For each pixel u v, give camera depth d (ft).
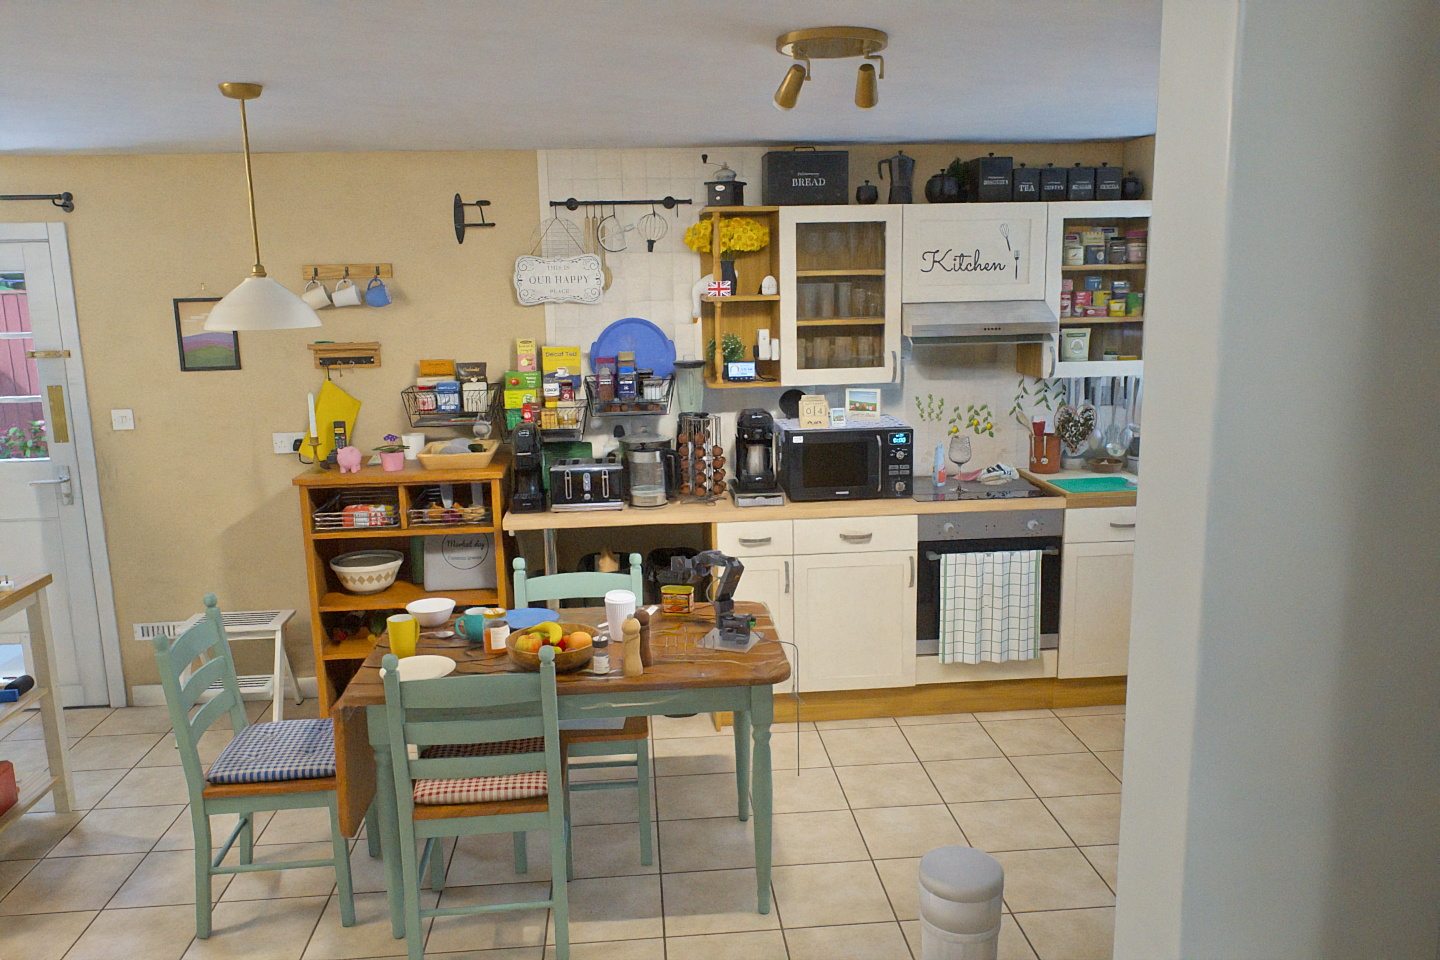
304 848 11.821
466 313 15.269
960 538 14.418
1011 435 16.239
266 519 15.562
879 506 14.186
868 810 12.390
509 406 14.937
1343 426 1.111
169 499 15.396
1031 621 14.535
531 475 14.394
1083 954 9.732
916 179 15.453
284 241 14.888
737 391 15.769
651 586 16.225
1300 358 1.086
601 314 15.405
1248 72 1.018
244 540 15.591
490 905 9.689
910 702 14.902
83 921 10.553
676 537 16.120
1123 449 15.578
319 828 12.243
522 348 15.059
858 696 14.822
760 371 15.711
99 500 15.268
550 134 13.354
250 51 8.131
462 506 14.800
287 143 13.699
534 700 9.286
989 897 8.264
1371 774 1.200
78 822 12.505
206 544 15.556
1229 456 1.088
